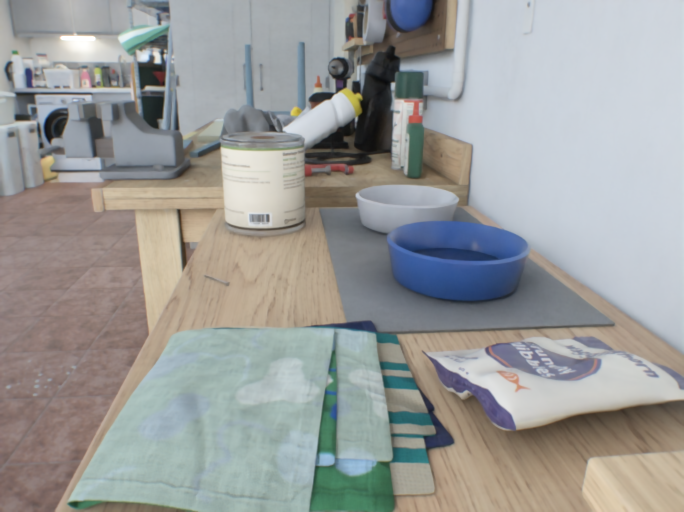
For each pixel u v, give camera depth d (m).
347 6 2.168
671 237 0.411
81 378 1.861
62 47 6.047
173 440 0.254
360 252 0.578
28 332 2.186
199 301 0.453
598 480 0.179
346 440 0.266
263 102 3.019
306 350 0.338
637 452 0.275
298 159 0.640
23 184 4.859
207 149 1.195
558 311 0.437
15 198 4.552
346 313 0.428
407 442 0.275
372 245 0.603
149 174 0.872
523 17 0.661
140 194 0.817
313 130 1.140
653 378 0.302
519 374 0.282
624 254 0.470
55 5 5.579
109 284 2.704
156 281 0.895
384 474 0.252
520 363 0.309
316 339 0.346
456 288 0.441
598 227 0.509
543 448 0.277
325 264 0.548
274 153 0.613
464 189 0.870
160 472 0.239
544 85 0.611
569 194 0.562
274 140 0.611
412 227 0.538
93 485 0.232
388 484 0.247
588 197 0.526
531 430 0.292
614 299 0.486
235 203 0.638
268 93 3.006
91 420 1.635
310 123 1.138
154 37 3.335
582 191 0.536
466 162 0.856
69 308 2.418
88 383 1.832
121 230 3.652
